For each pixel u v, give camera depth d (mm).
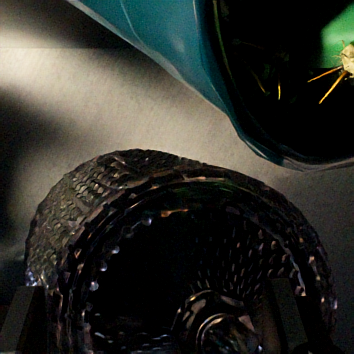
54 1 415
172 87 475
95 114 493
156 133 476
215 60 127
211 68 127
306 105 174
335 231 427
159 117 476
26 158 509
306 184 436
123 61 490
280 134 165
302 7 135
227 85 131
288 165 154
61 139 500
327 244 428
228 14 135
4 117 519
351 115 182
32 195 503
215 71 128
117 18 156
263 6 141
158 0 133
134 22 148
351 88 184
